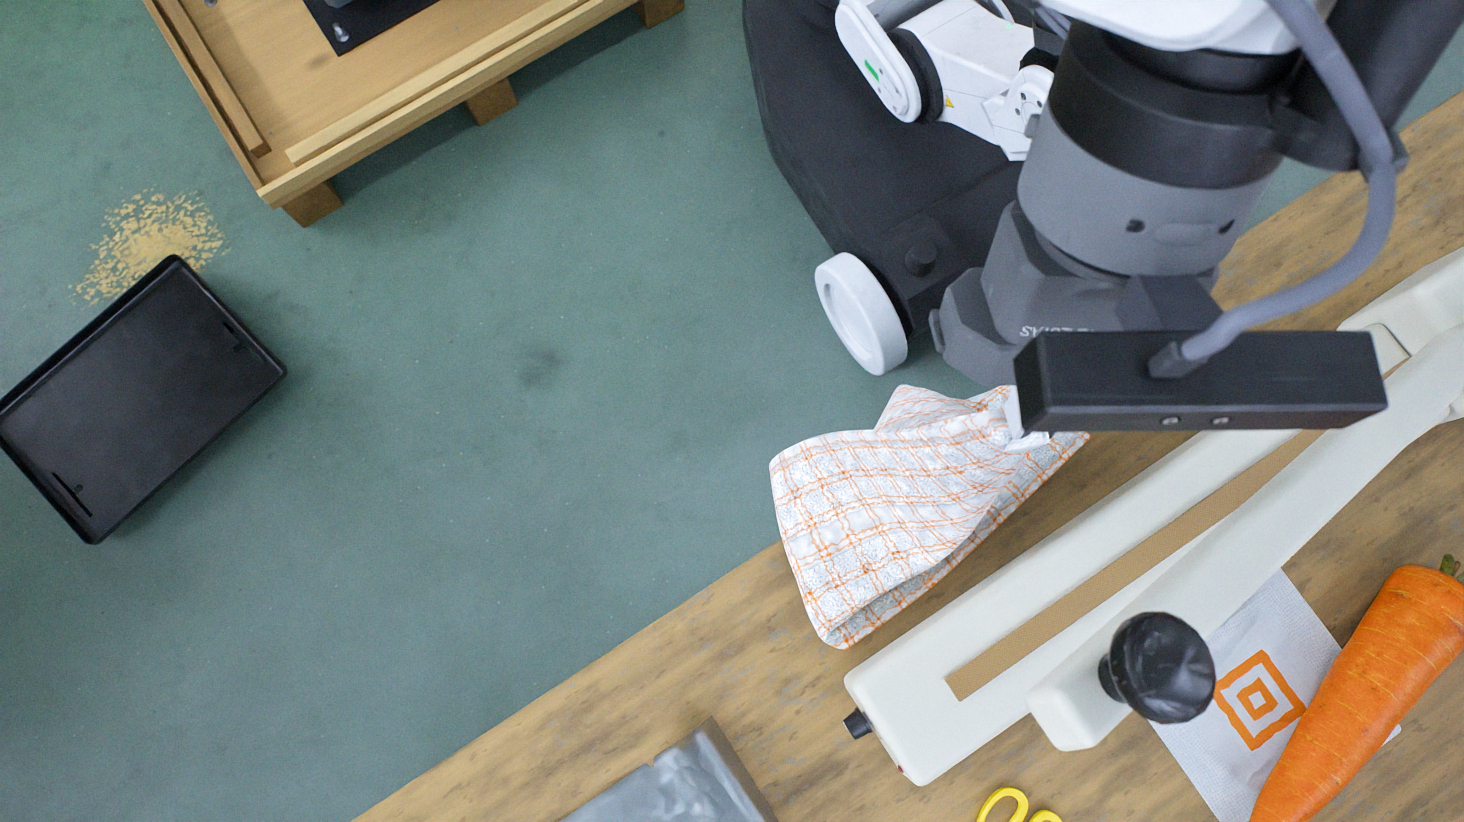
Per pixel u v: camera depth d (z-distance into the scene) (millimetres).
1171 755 692
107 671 1499
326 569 1530
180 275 1581
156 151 1671
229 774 1469
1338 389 331
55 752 1475
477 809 684
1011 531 724
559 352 1601
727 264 1632
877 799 686
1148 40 293
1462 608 654
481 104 1627
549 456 1567
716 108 1689
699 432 1575
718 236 1642
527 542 1539
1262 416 334
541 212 1650
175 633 1511
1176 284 358
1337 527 724
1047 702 426
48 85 1696
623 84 1698
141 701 1490
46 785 1466
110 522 1502
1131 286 365
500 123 1683
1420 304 655
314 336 1606
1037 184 371
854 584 685
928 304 1416
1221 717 696
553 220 1647
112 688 1494
